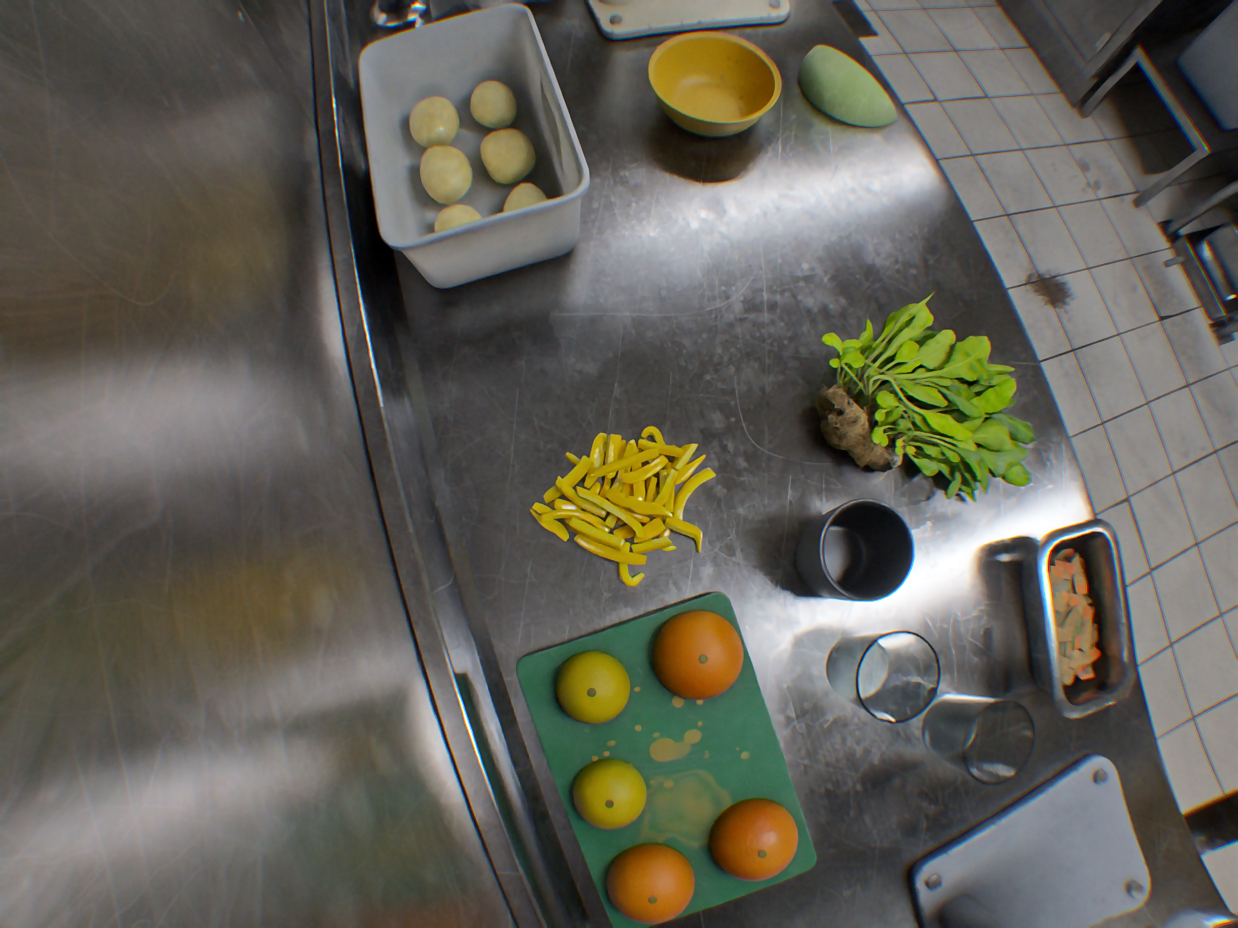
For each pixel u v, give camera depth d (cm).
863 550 56.6
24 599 12.8
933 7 183.9
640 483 57.2
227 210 31.7
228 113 33.3
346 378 48.3
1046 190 168.1
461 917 32.9
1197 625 141.2
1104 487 148.9
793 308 62.0
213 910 15.1
